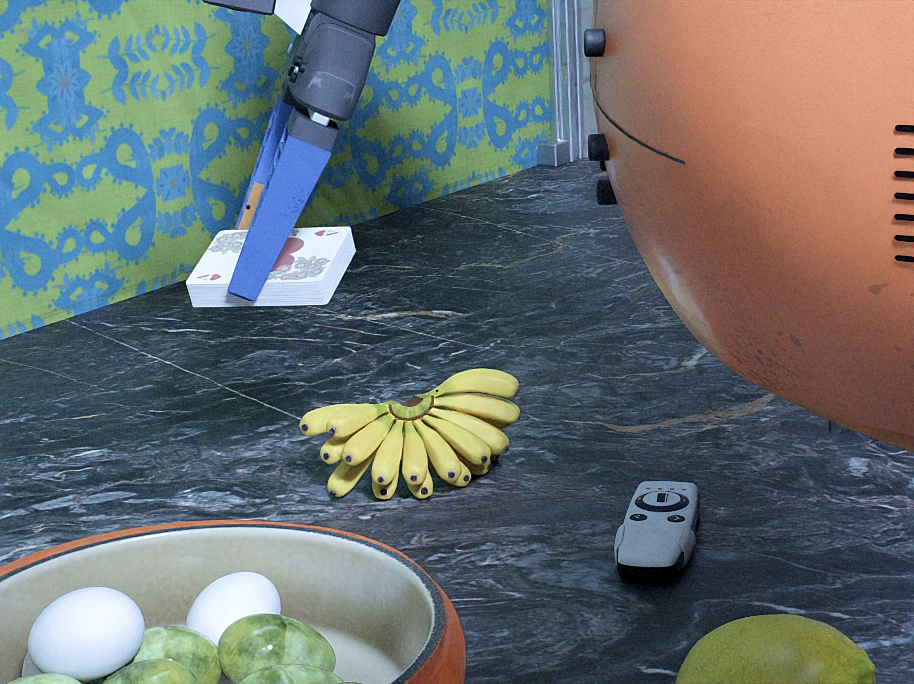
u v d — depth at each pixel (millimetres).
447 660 807
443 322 1516
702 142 273
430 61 1933
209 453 1244
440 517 1113
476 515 1113
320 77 990
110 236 1617
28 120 1526
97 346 1504
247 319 1557
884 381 275
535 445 1224
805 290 271
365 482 1176
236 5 1024
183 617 960
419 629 875
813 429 1225
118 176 1614
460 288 1616
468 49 1981
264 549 953
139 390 1385
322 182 1827
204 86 1679
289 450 1241
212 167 1703
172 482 1195
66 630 838
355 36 1016
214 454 1241
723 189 273
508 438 1240
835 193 259
